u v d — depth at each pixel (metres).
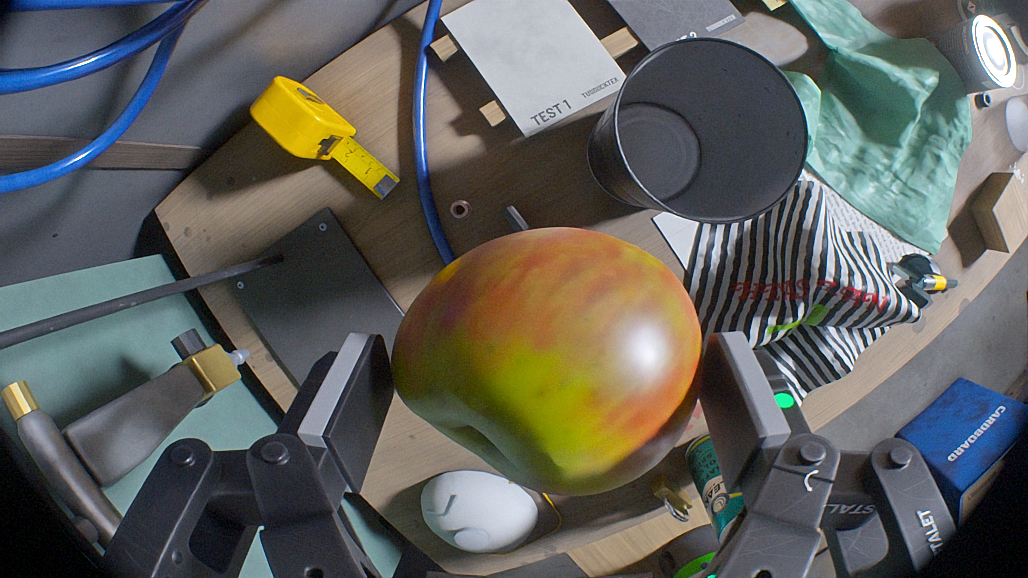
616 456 0.086
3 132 0.188
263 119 0.367
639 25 0.389
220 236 0.462
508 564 0.477
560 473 0.088
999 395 0.975
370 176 0.432
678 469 0.447
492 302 0.094
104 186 0.362
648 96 0.383
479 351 0.090
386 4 0.409
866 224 0.405
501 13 0.398
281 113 0.365
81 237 0.404
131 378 0.354
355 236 0.449
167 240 0.616
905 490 0.051
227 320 0.471
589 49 0.395
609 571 0.603
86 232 0.405
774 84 0.229
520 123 0.406
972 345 1.238
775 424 0.075
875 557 0.053
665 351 0.091
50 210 0.313
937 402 1.245
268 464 0.070
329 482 0.078
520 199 0.433
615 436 0.085
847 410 1.310
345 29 0.412
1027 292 1.178
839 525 0.063
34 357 0.254
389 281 0.450
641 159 0.418
